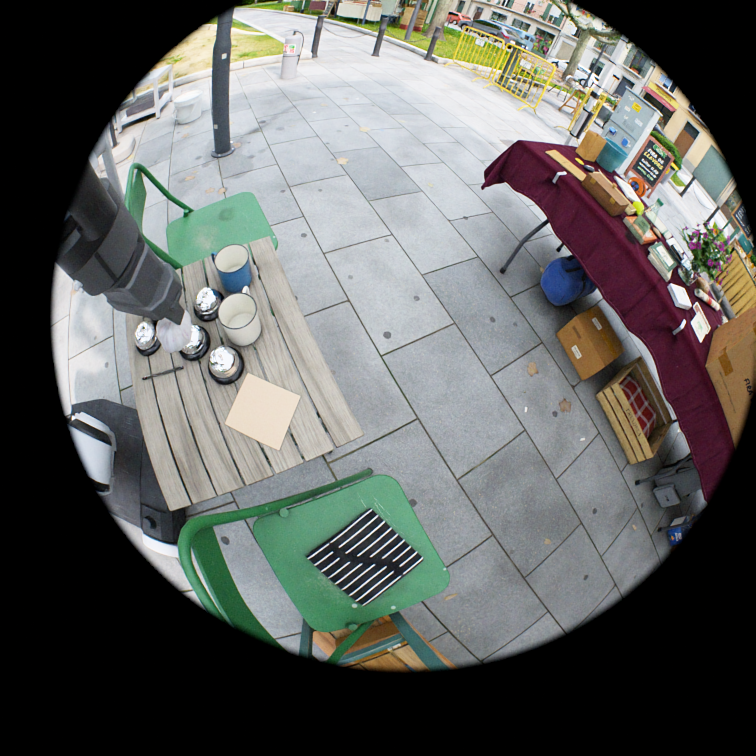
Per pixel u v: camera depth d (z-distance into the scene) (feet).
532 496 3.845
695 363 2.750
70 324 3.116
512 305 5.575
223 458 1.652
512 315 5.454
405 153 7.446
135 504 2.047
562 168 3.958
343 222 5.652
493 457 4.068
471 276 5.685
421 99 10.122
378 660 1.242
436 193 6.774
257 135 6.744
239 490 3.068
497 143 9.311
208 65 9.115
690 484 3.392
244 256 2.280
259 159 6.196
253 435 1.787
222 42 3.571
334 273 5.031
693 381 2.777
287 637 2.050
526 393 4.714
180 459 1.541
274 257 2.526
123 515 1.880
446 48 18.611
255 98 8.046
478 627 2.590
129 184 1.815
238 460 1.678
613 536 3.586
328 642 1.908
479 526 3.499
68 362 2.827
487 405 4.468
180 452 1.565
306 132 7.155
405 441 3.943
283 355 2.128
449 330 4.982
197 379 1.858
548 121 13.352
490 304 5.456
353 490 2.185
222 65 4.072
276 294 2.356
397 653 1.315
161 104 6.566
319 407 2.010
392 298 5.037
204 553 1.032
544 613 2.745
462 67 15.275
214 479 1.559
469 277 5.660
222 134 5.590
